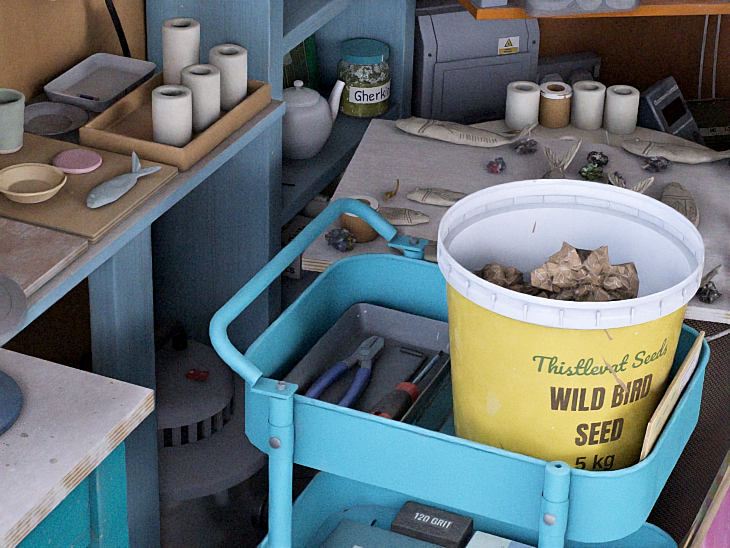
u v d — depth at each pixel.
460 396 1.942
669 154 2.617
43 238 2.099
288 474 1.955
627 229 2.005
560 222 2.028
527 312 1.797
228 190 2.776
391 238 2.400
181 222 2.838
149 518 2.405
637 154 2.633
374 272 2.214
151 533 2.421
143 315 2.261
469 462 1.874
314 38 3.200
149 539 2.420
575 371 1.833
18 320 1.737
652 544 2.226
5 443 1.762
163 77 2.457
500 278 1.895
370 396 2.080
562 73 3.443
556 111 2.745
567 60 3.442
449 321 1.928
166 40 2.419
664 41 3.538
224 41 2.663
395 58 3.152
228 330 2.893
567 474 1.808
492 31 3.274
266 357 2.049
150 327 2.286
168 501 2.480
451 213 1.950
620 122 2.737
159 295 2.920
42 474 1.720
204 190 2.794
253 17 2.626
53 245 2.085
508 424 1.892
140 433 2.325
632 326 1.815
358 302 2.229
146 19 2.702
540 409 1.865
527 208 2.018
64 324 2.689
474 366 1.890
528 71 3.325
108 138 2.308
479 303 1.827
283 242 3.049
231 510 2.545
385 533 2.302
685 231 1.941
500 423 1.898
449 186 2.538
